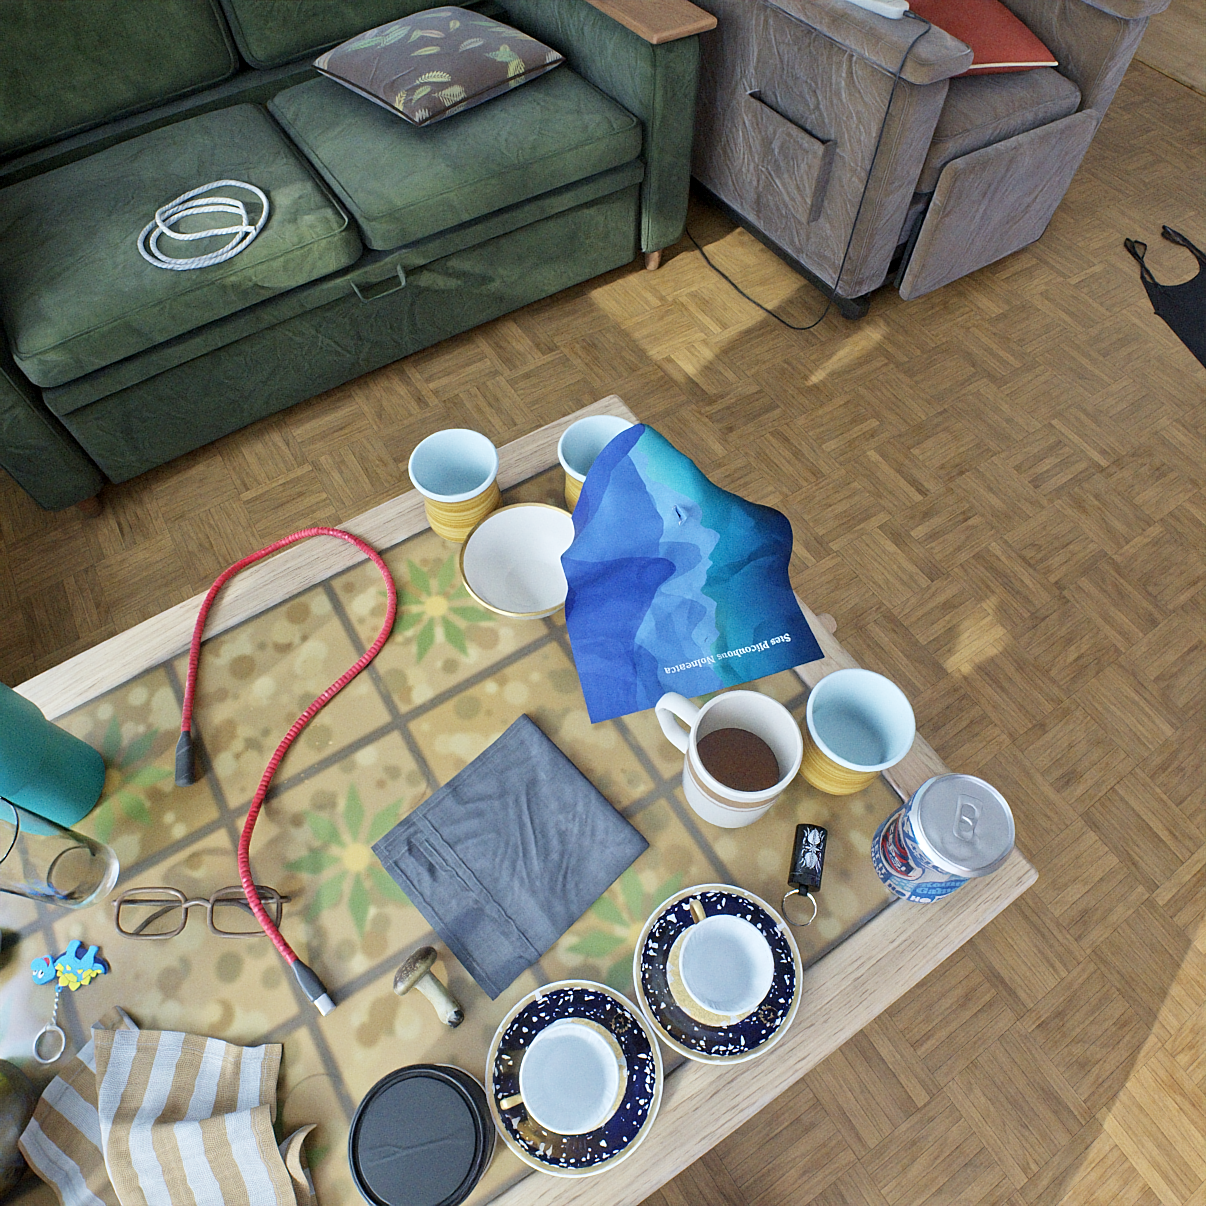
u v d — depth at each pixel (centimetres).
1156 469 163.8
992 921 117.8
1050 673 139.2
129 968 55.2
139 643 68.8
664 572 65.3
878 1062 108.2
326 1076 51.8
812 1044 52.7
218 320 139.8
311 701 66.1
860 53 137.6
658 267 196.9
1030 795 127.8
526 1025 52.7
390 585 71.1
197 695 66.4
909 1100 105.6
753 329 185.5
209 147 149.1
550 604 69.2
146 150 150.1
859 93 141.9
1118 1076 106.3
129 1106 49.3
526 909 57.1
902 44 130.0
